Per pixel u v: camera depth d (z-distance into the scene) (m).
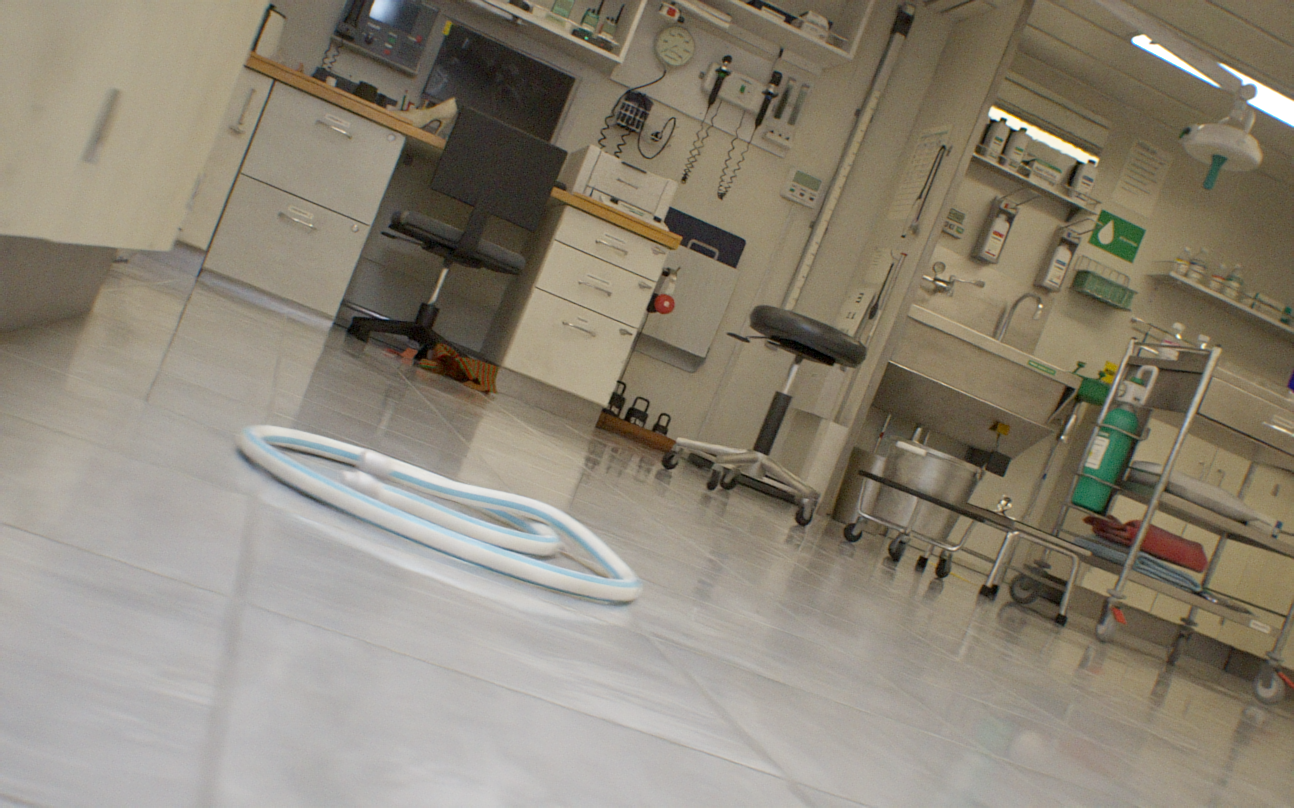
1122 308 6.164
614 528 1.768
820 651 1.362
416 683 0.662
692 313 5.667
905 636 1.860
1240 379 4.089
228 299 3.918
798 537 3.249
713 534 2.317
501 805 0.535
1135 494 4.530
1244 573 6.000
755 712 0.921
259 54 4.911
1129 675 2.963
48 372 1.192
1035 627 3.409
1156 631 6.005
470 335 5.595
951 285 5.754
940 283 5.945
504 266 4.862
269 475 1.108
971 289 6.060
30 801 0.384
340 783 0.491
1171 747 1.780
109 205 1.198
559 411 5.098
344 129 4.747
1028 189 5.837
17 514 0.683
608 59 5.346
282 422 1.499
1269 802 1.592
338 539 0.951
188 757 0.460
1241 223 6.345
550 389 5.080
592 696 0.781
